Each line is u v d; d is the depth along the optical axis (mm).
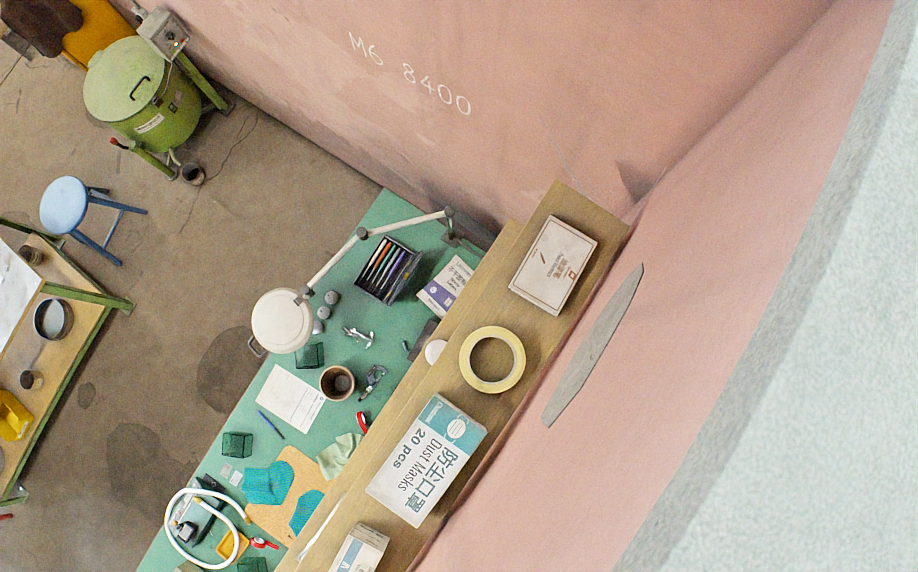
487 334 923
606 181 1229
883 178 234
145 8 2258
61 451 2561
